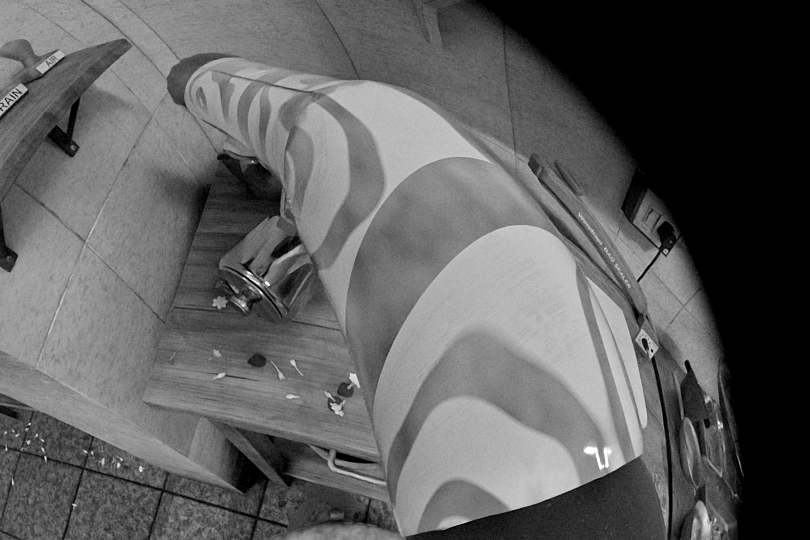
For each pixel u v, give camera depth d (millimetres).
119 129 436
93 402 589
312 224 71
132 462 1449
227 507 1292
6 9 143
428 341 50
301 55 271
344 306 71
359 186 52
